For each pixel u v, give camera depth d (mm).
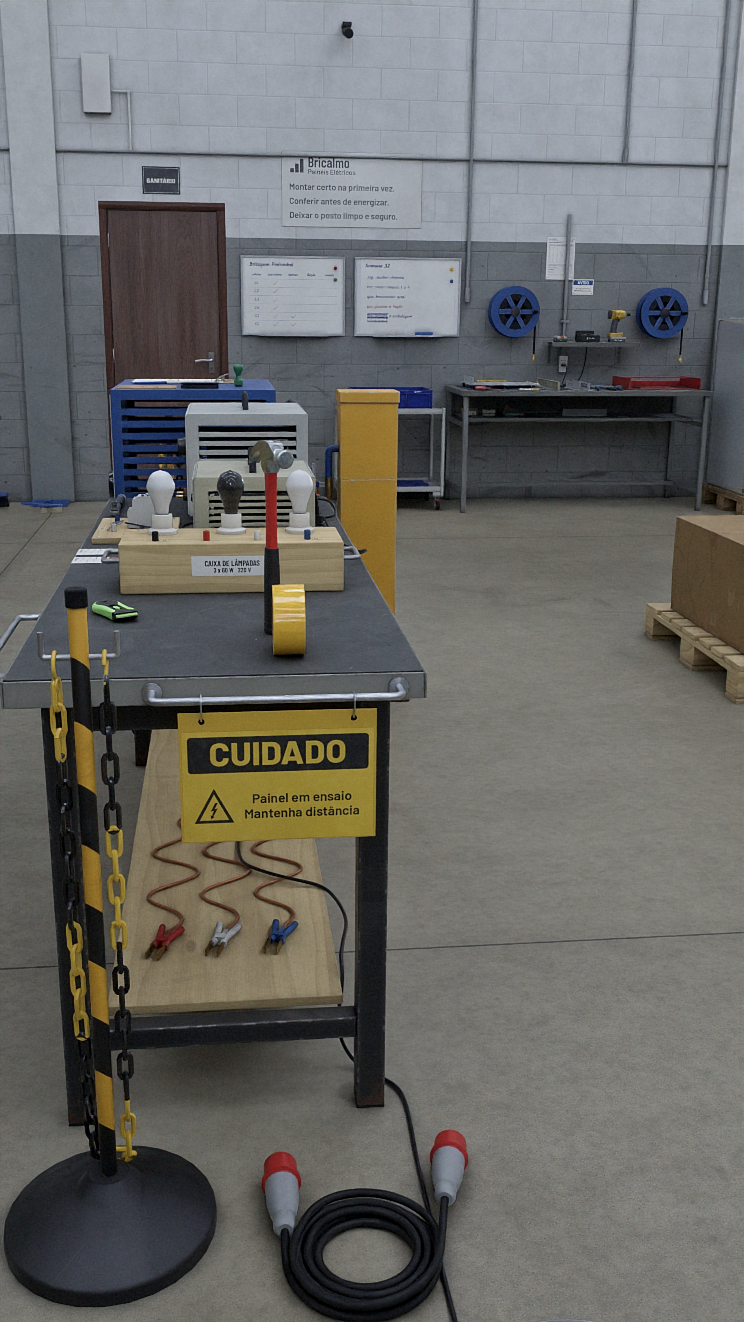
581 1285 1770
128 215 8559
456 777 3711
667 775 3742
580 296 9044
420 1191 1957
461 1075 2257
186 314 8783
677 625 5003
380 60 8453
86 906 1718
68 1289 1722
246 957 2274
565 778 3711
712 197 8930
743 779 3715
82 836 1689
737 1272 1797
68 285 8626
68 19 8170
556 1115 2146
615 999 2512
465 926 2807
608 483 9231
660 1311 1725
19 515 8405
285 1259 1797
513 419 8716
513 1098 2192
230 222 8632
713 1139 2087
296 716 1842
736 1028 2414
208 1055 2311
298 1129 2104
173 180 8512
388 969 2620
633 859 3161
